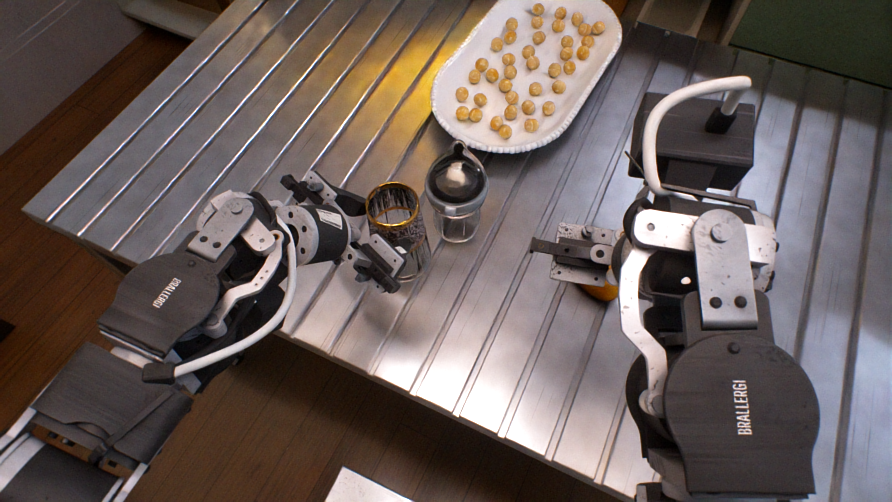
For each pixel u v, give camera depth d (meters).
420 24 0.974
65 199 0.789
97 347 0.349
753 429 0.241
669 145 0.329
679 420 0.245
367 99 0.893
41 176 1.717
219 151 0.829
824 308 0.689
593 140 0.828
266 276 0.408
